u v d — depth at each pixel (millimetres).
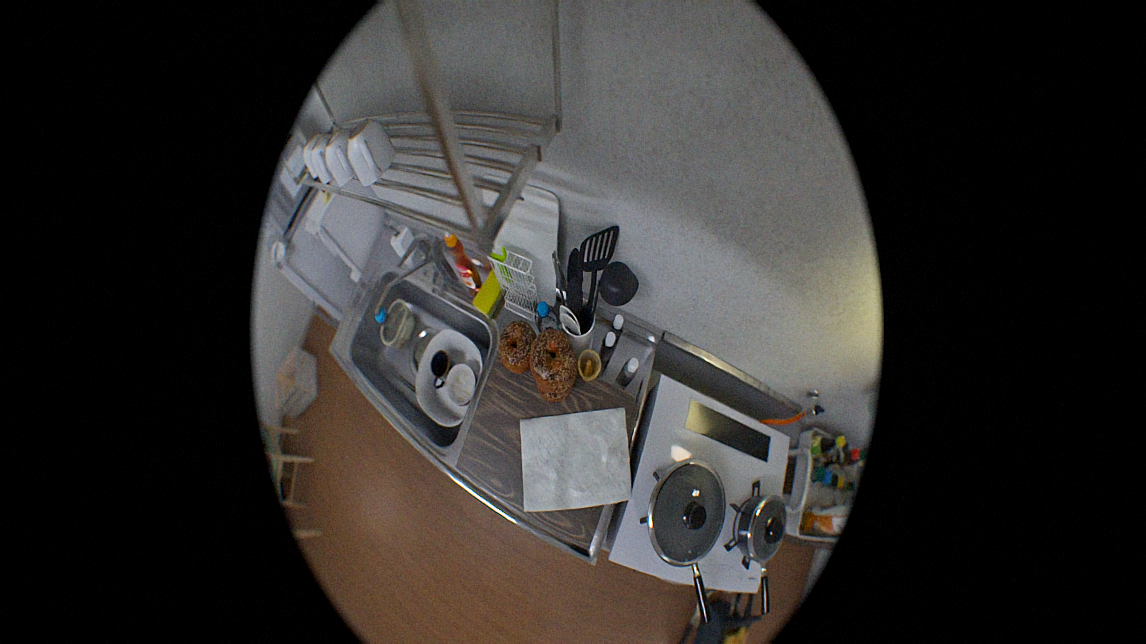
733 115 219
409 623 985
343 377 1517
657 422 650
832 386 433
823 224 225
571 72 275
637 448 717
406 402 820
